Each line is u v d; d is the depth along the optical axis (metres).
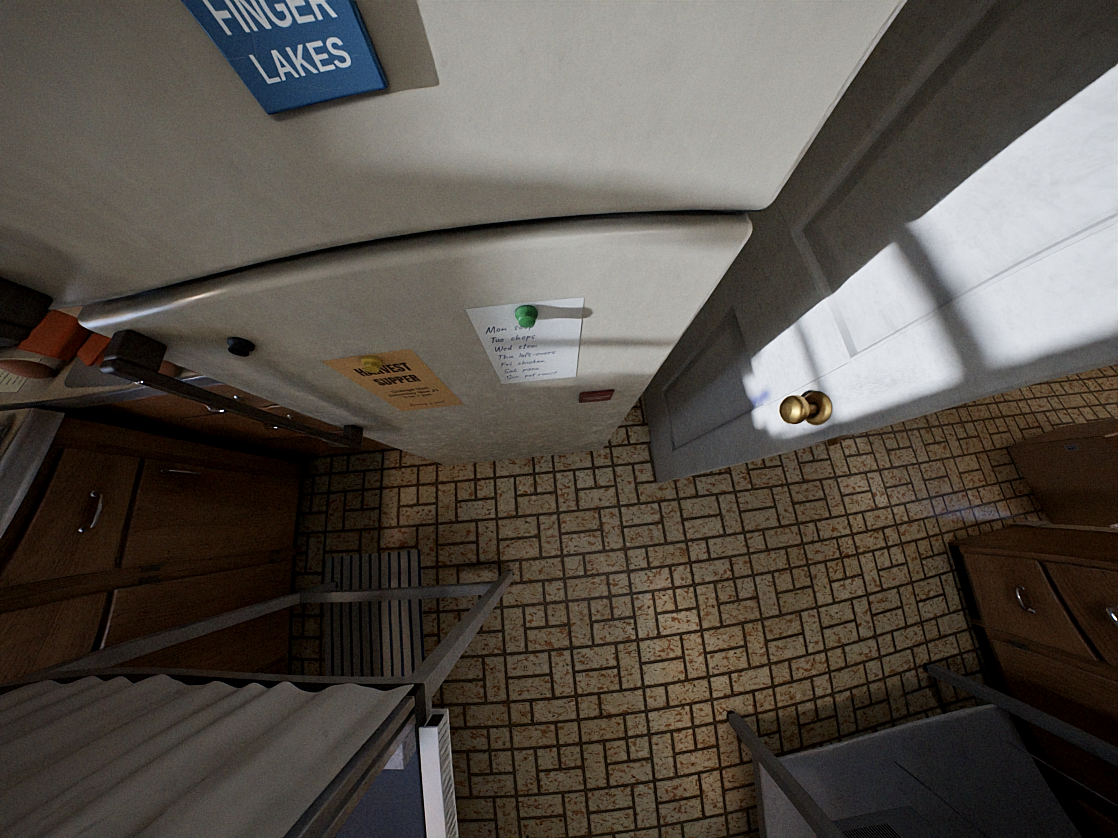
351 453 1.390
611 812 0.959
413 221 0.201
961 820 0.742
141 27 0.094
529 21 0.108
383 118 0.138
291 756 0.235
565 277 0.275
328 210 0.181
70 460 0.538
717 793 0.965
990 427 1.371
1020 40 0.195
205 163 0.137
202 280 0.230
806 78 0.130
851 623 1.130
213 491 0.867
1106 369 1.469
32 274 0.176
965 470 1.306
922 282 0.281
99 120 0.114
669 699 1.078
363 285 0.252
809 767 0.806
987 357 0.230
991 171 0.211
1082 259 0.175
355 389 0.452
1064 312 0.183
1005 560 0.945
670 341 0.412
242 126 0.126
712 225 0.234
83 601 0.532
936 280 0.268
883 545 1.219
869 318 0.352
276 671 0.975
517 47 0.117
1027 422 1.375
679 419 1.030
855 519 1.258
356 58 0.108
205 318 0.252
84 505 0.552
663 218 0.234
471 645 1.149
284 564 1.106
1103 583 0.749
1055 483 1.177
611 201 0.203
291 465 1.223
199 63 0.103
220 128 0.124
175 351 0.289
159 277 0.198
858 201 0.339
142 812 0.188
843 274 0.382
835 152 0.354
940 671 0.989
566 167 0.177
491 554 1.252
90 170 0.129
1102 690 0.771
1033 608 0.873
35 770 0.236
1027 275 0.198
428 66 0.120
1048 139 0.185
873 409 0.357
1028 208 0.195
